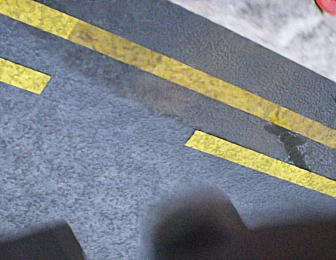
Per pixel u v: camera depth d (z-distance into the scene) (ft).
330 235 0.188
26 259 0.441
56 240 0.496
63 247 0.503
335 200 7.273
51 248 0.483
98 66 5.268
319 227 0.194
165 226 0.213
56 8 4.824
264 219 0.204
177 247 0.206
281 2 1.327
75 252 0.528
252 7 1.318
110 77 5.371
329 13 1.294
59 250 0.494
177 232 0.207
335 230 0.191
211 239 0.201
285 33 1.384
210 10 1.314
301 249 0.180
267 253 0.182
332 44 1.438
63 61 5.149
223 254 0.189
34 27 4.880
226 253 0.189
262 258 0.179
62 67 5.184
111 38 5.126
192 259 0.193
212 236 0.202
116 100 5.543
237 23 1.351
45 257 0.468
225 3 1.295
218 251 0.192
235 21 1.345
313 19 1.377
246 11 1.321
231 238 0.197
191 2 1.292
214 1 1.286
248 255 0.183
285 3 1.331
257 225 0.201
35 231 0.470
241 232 0.198
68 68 5.205
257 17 1.338
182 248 0.204
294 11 1.351
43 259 0.464
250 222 0.204
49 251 0.478
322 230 0.191
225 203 0.231
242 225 0.204
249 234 0.196
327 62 1.471
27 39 4.932
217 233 0.203
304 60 1.473
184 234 0.207
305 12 1.359
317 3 1.294
